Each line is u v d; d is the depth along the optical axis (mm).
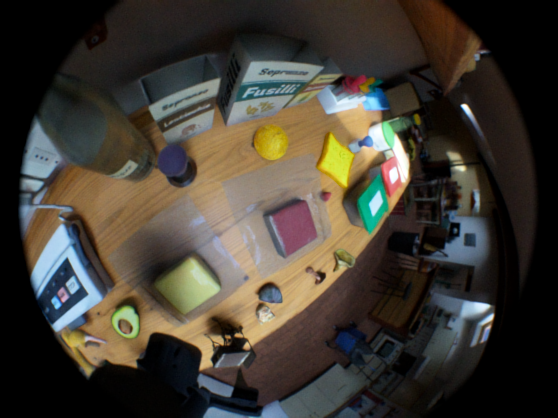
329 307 1621
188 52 120
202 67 139
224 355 166
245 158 288
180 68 117
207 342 242
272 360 1278
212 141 259
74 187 121
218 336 255
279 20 120
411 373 1123
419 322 1261
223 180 271
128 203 191
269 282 312
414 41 157
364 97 409
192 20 71
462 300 1352
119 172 122
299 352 1453
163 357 62
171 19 54
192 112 167
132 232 193
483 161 1532
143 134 197
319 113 372
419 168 3327
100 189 159
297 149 340
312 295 366
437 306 2022
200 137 249
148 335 179
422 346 1570
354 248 436
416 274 2164
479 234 2029
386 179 404
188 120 180
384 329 2498
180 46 102
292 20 124
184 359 67
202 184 254
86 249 123
